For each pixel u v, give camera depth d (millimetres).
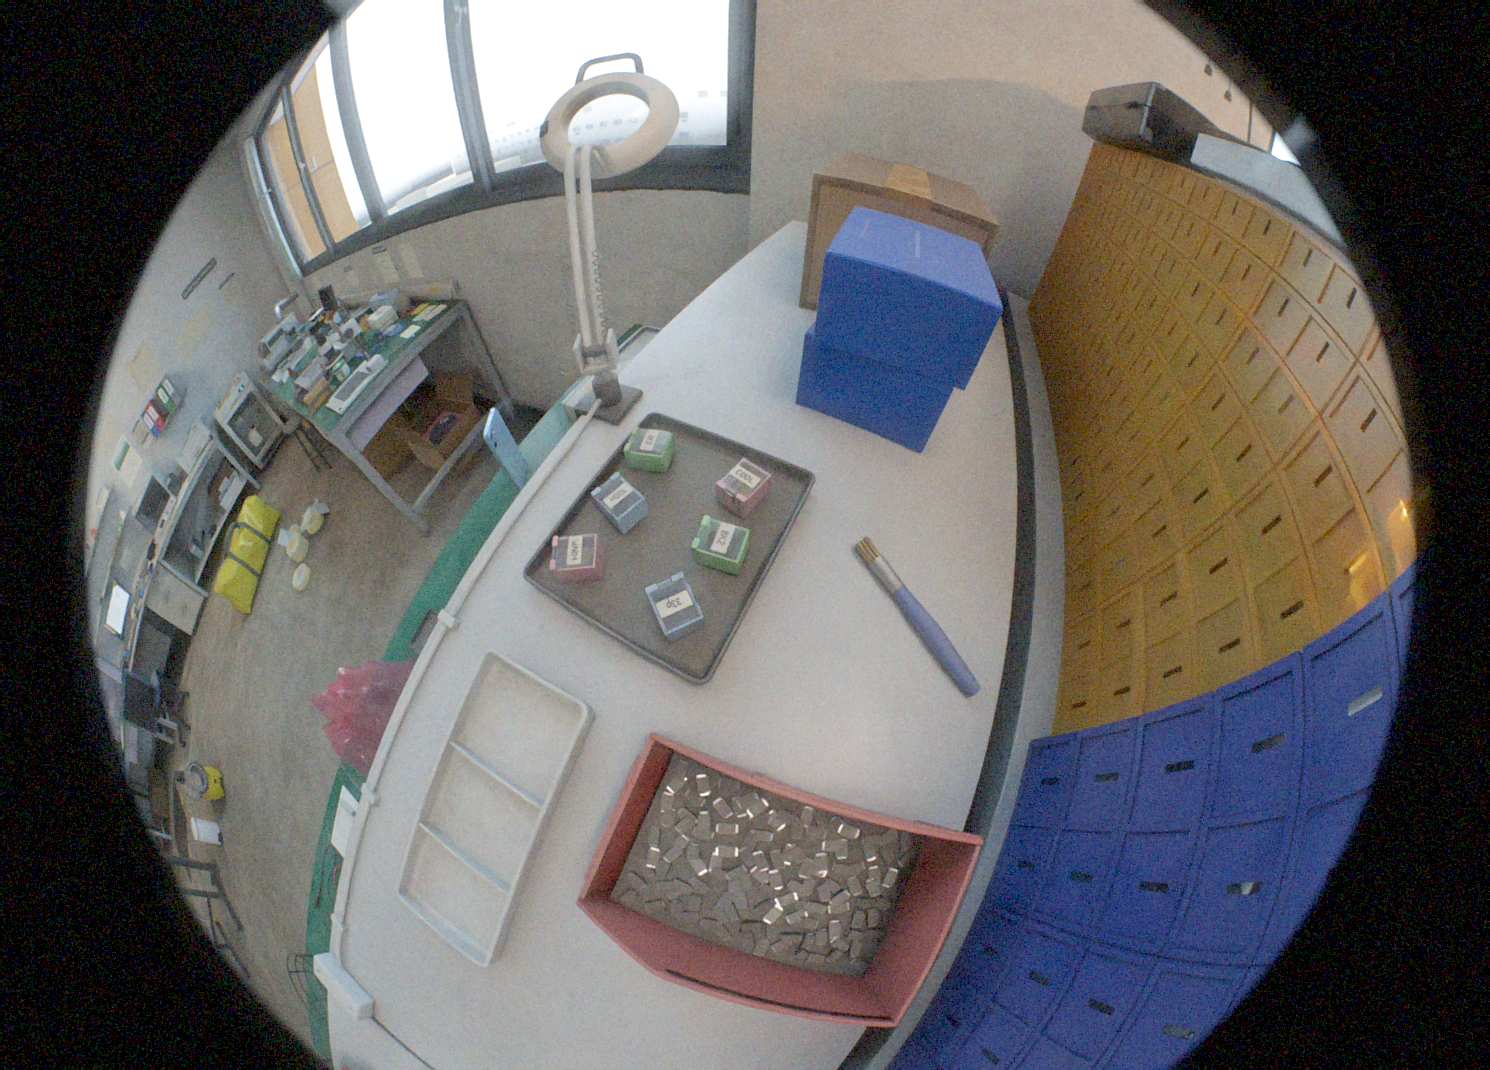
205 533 1257
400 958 110
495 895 160
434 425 1667
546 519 291
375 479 1168
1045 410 387
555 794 191
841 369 300
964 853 137
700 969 117
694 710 232
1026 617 278
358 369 1036
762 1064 110
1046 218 415
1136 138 107
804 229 588
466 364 1672
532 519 291
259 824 641
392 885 144
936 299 215
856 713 233
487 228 920
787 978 126
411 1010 81
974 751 219
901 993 101
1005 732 241
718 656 235
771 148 512
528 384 1638
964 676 231
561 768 194
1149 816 93
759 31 294
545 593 249
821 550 285
